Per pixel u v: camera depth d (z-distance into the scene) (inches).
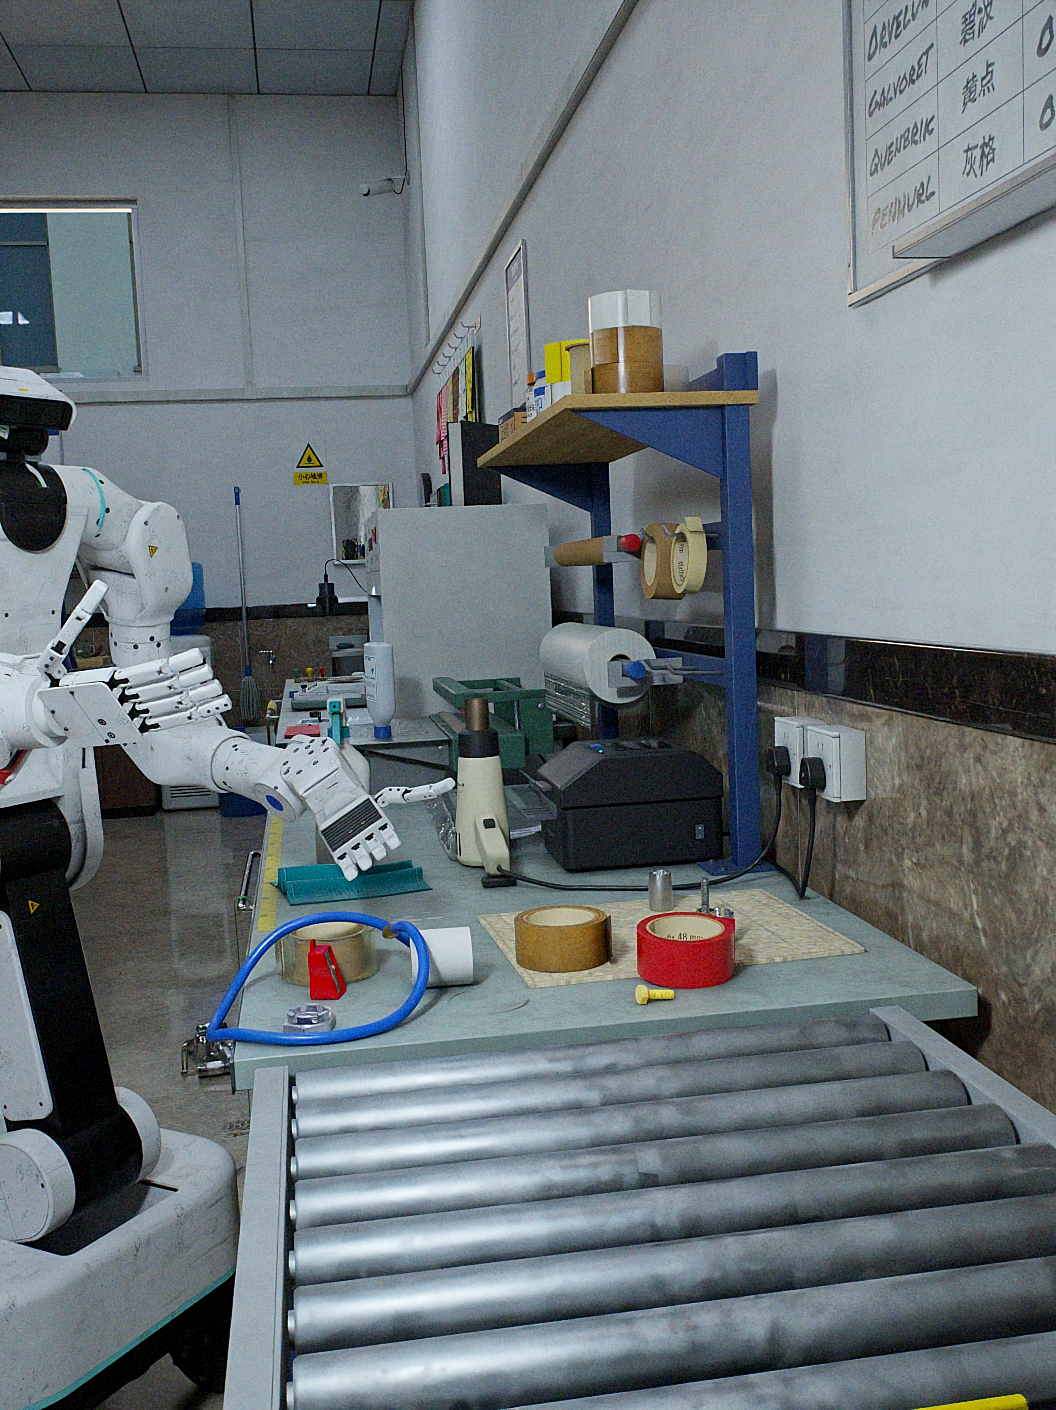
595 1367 29.36
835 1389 27.53
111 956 172.73
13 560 64.89
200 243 290.58
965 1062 45.37
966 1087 43.89
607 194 111.27
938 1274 31.59
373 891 73.09
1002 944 52.38
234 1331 30.89
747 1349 29.87
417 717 127.23
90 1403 63.92
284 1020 52.24
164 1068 131.12
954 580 56.12
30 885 67.68
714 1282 32.80
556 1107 44.14
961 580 55.52
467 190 193.20
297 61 272.80
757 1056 46.18
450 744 109.87
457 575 130.54
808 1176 36.97
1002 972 52.51
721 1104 42.41
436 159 228.24
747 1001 52.03
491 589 131.19
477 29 175.08
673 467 96.70
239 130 289.78
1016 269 49.95
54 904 68.73
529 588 131.78
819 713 69.74
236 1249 73.68
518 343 156.60
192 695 50.02
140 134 286.66
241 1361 29.68
